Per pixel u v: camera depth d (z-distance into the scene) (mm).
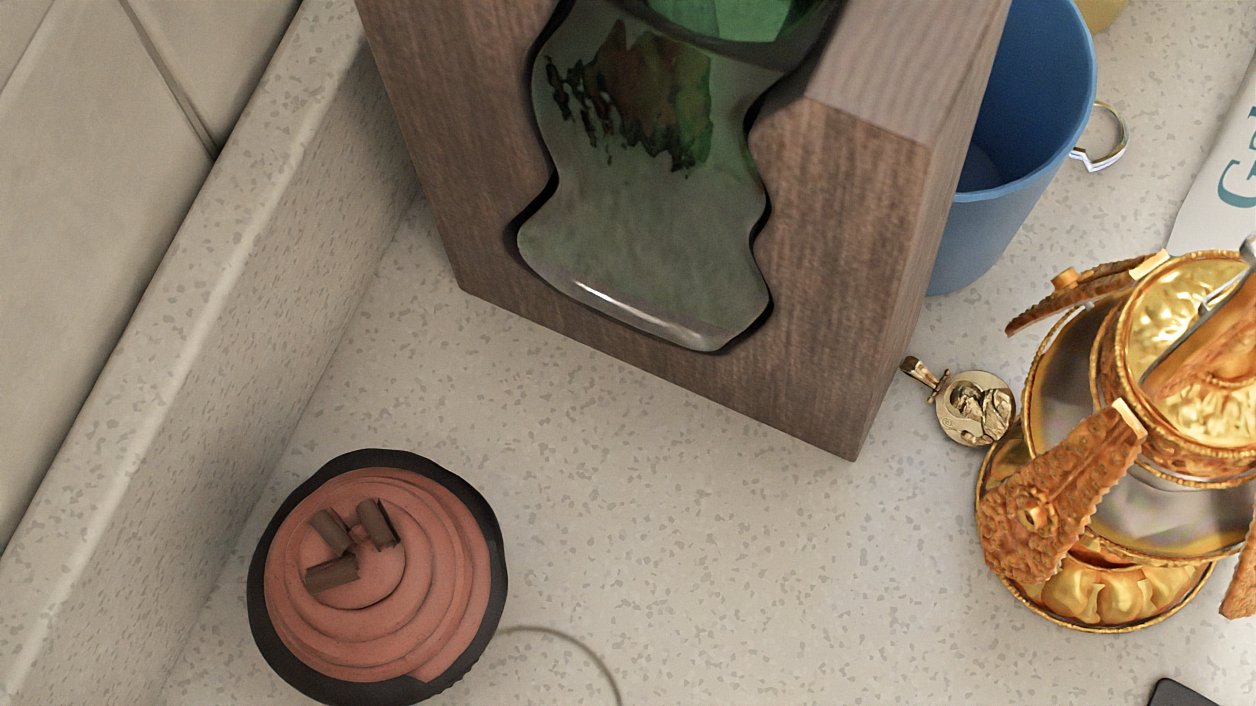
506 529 517
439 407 525
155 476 442
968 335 531
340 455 486
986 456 520
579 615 511
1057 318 532
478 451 522
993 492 443
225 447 477
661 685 507
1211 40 553
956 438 521
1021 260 536
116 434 429
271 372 487
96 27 379
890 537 517
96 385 433
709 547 516
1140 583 501
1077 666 508
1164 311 391
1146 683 507
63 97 377
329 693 469
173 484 454
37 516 425
